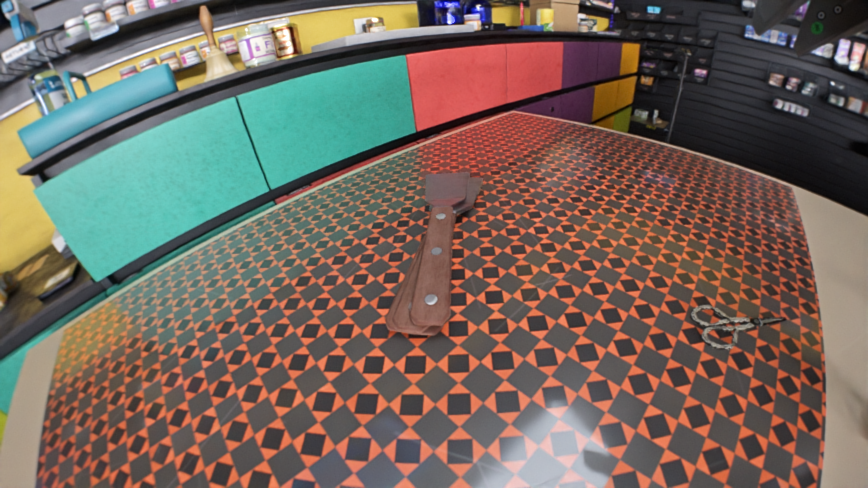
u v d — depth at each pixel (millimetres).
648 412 196
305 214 498
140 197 401
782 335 216
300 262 391
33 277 391
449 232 355
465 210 433
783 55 1372
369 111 666
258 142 524
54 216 296
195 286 366
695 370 214
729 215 389
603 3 1889
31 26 200
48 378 223
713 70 1826
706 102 1994
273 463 187
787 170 1696
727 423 171
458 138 738
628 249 353
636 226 389
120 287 414
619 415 199
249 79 483
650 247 351
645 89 2228
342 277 360
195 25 616
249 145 514
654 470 161
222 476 174
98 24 388
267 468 184
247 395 235
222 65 500
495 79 903
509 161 596
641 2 1950
